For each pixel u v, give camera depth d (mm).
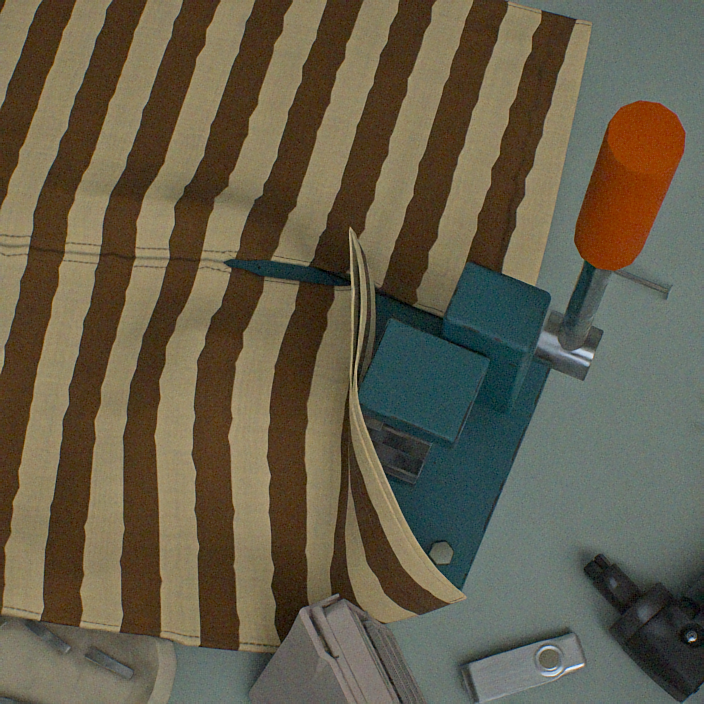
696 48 963
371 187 936
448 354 809
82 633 870
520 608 876
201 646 861
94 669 865
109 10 967
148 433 877
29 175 936
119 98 952
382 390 804
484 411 886
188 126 947
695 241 931
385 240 927
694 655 837
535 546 885
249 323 887
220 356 875
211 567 874
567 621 875
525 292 796
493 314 793
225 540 875
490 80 955
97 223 921
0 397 905
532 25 964
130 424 882
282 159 940
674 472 896
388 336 811
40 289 921
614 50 963
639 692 865
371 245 924
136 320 909
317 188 932
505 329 791
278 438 866
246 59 958
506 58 958
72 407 900
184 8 967
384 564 816
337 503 860
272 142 944
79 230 923
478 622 874
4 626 871
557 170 941
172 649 857
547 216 934
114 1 968
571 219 935
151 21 965
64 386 905
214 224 906
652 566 882
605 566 861
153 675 856
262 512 872
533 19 965
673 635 840
